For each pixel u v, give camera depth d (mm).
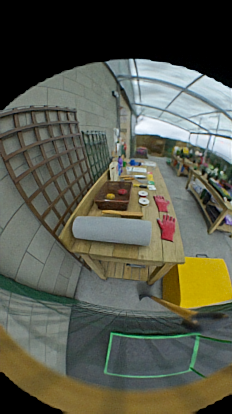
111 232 512
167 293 979
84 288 1183
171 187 2718
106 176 994
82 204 635
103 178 921
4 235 287
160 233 653
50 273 718
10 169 195
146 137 5077
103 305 1079
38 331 410
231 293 596
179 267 797
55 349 495
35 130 191
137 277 1098
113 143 1734
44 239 643
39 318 479
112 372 459
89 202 734
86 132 699
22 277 415
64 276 933
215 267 780
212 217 1747
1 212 245
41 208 564
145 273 1124
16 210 351
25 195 358
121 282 1252
